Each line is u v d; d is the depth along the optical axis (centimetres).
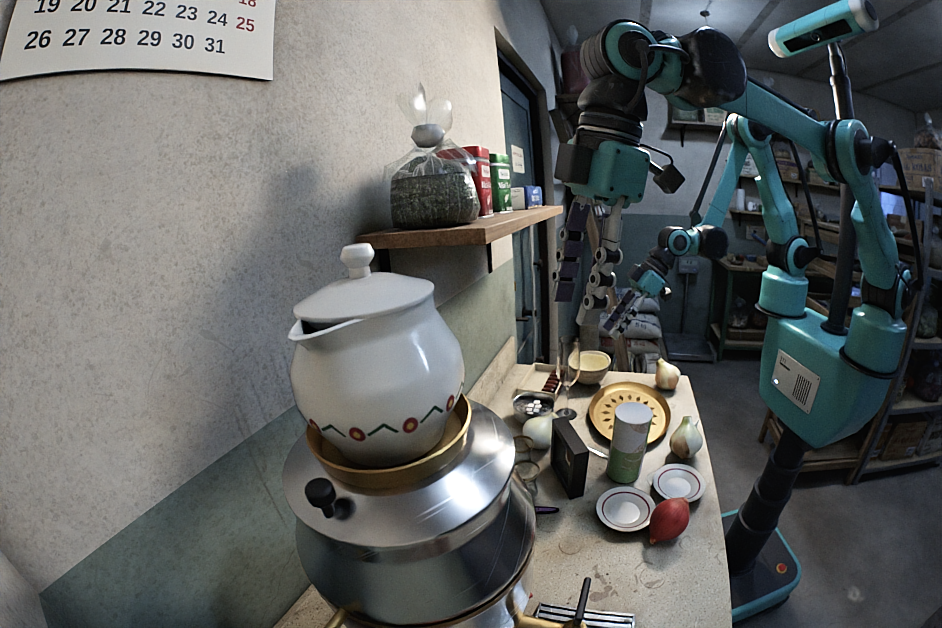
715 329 301.2
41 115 9.3
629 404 65.4
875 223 31.4
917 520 57.6
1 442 7.6
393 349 18.1
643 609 37.1
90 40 10.5
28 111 8.0
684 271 310.1
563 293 40.3
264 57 28.2
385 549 16.6
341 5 36.9
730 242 289.7
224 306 29.5
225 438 29.0
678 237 72.2
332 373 17.1
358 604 17.5
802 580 77.5
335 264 44.4
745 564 78.7
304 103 35.7
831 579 68.8
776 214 67.2
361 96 45.0
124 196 18.5
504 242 110.3
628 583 42.3
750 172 245.5
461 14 72.5
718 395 228.6
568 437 63.9
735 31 164.2
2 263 8.7
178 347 24.7
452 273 77.1
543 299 211.5
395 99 52.8
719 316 314.9
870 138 23.9
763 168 64.6
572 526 56.2
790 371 66.1
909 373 97.4
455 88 72.9
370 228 50.6
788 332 67.6
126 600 14.0
